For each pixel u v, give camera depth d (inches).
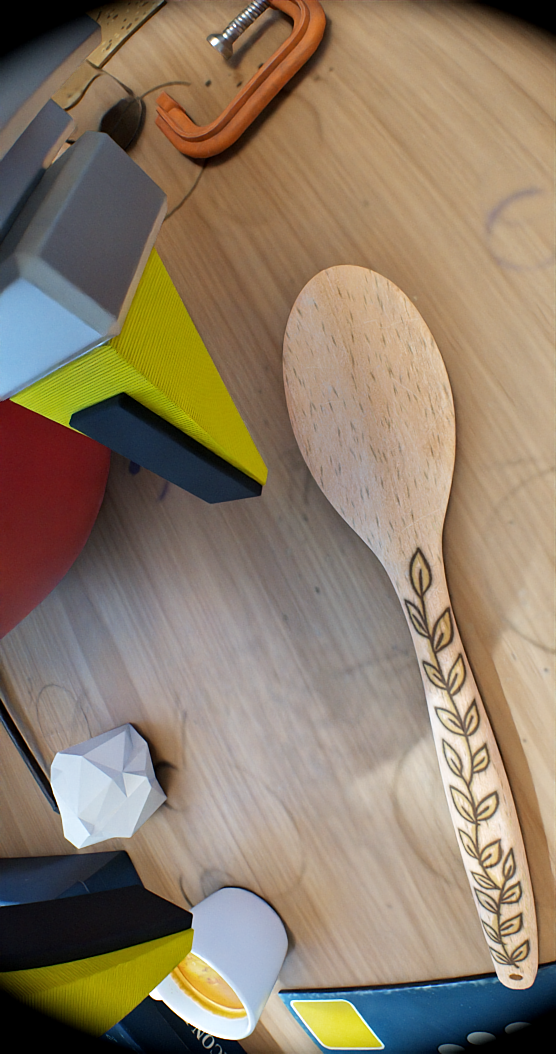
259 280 7.78
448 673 6.39
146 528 9.49
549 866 6.45
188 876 10.03
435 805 7.22
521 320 6.05
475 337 6.34
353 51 6.60
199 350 2.45
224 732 9.06
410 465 6.58
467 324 6.37
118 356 1.98
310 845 8.40
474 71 5.86
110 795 8.86
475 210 6.14
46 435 6.29
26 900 9.58
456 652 6.39
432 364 6.17
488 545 6.53
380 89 6.50
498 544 6.47
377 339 6.62
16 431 5.68
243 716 8.81
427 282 6.55
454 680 6.36
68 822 8.93
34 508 6.33
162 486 9.19
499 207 5.99
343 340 6.85
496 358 6.25
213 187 8.03
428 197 6.40
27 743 12.47
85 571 10.49
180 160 8.30
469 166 6.10
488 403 6.35
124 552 9.85
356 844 7.95
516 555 6.37
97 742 9.62
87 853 11.68
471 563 6.66
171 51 8.19
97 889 9.93
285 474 7.90
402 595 6.67
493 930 6.34
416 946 7.58
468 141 6.05
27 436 5.90
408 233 6.59
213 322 8.28
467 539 6.65
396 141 6.51
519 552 6.35
